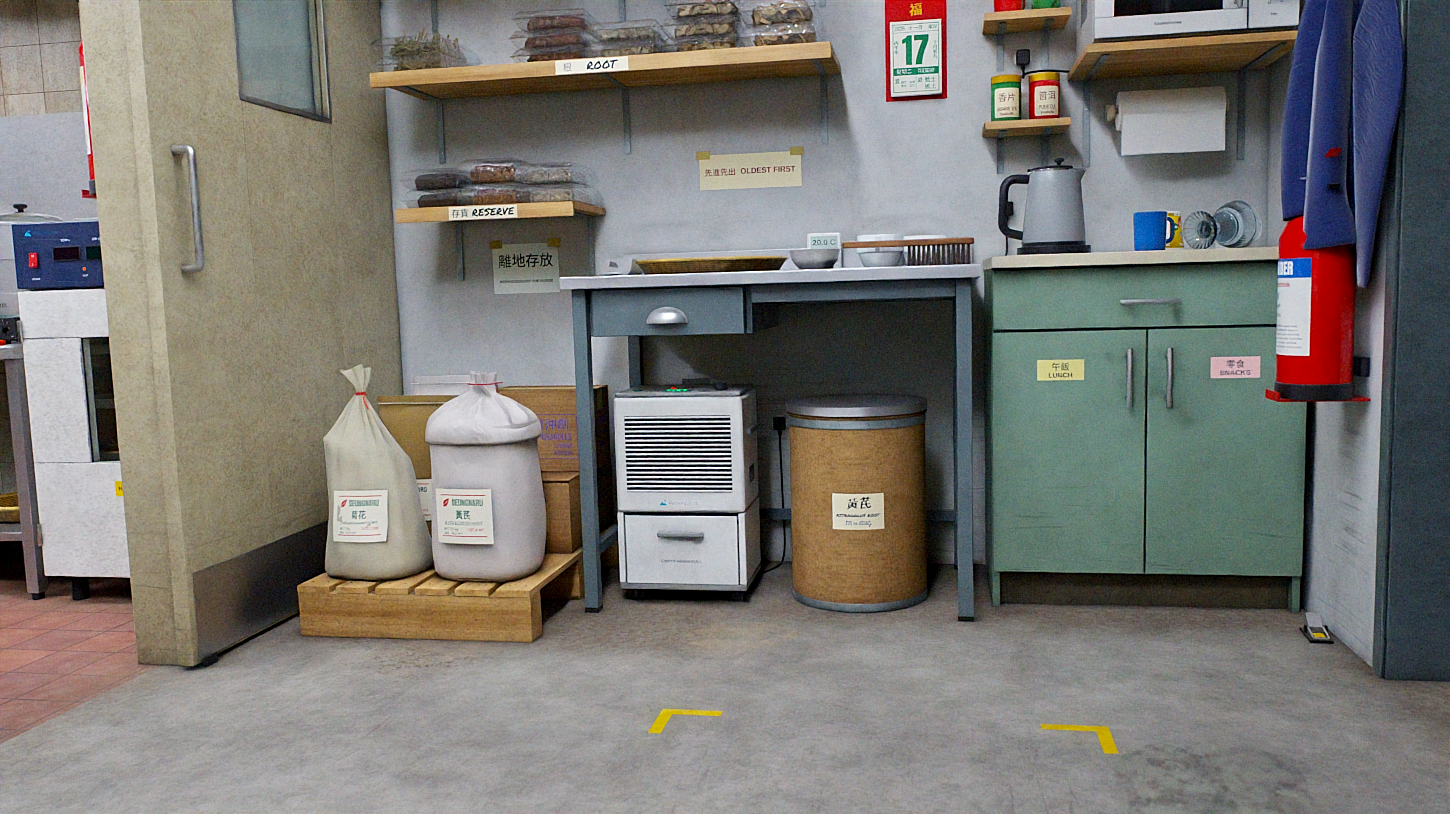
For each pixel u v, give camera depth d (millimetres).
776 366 3295
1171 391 2636
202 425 2541
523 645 2622
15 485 3807
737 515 3026
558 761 1966
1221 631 2575
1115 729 2034
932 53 3096
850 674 2362
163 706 2292
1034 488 2759
